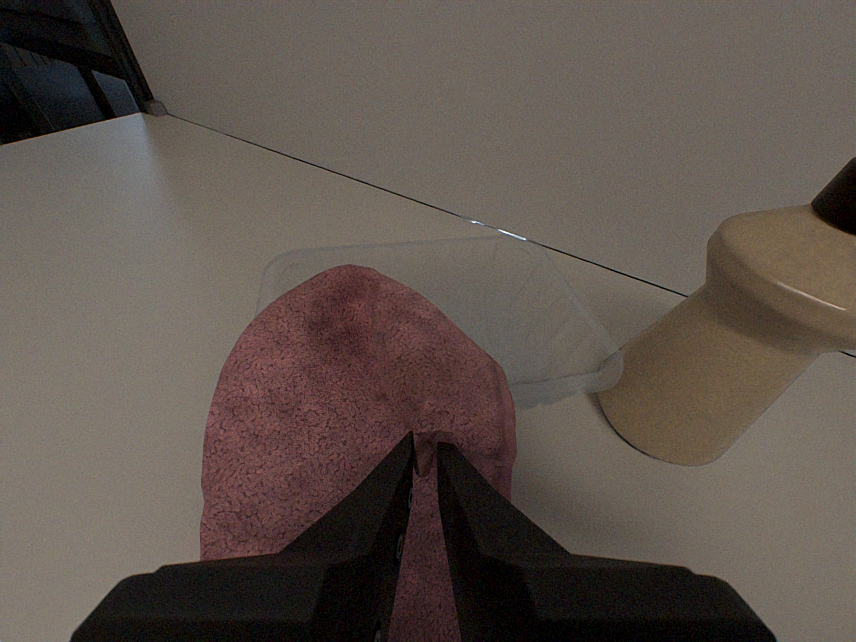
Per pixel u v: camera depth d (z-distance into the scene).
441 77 0.283
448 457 0.097
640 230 0.278
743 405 0.145
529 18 0.231
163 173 0.383
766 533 0.166
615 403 0.187
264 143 0.445
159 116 0.507
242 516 0.106
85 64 0.705
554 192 0.294
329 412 0.126
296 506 0.112
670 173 0.244
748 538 0.164
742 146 0.216
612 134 0.247
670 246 0.273
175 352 0.218
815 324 0.108
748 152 0.216
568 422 0.202
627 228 0.282
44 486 0.160
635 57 0.216
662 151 0.239
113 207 0.329
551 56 0.238
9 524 0.149
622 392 0.183
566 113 0.254
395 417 0.135
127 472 0.167
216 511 0.103
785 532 0.167
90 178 0.365
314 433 0.120
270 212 0.341
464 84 0.278
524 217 0.323
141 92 0.491
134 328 0.229
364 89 0.326
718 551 0.160
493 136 0.291
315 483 0.116
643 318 0.268
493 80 0.265
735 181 0.228
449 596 0.135
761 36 0.185
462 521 0.074
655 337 0.169
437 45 0.270
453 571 0.085
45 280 0.255
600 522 0.165
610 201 0.276
